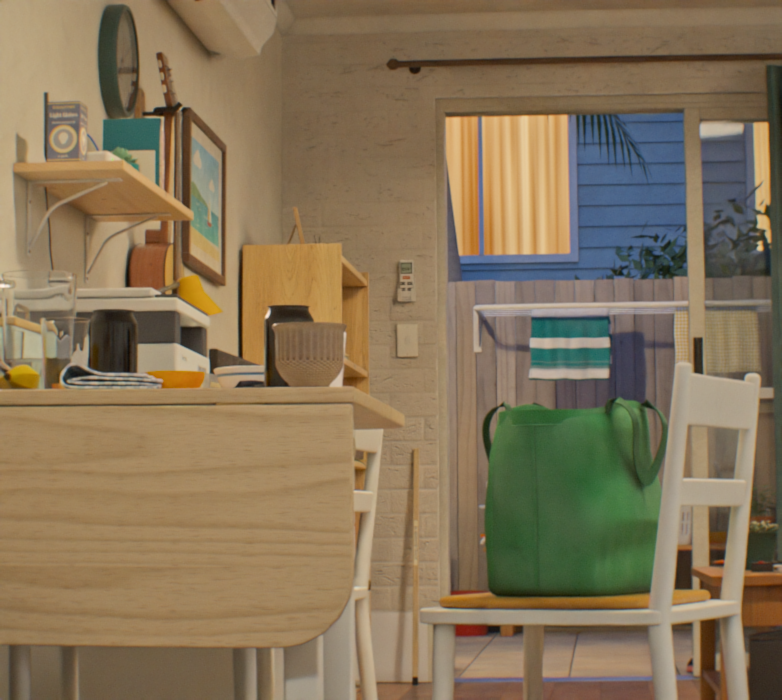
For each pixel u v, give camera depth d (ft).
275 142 25.793
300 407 8.889
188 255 19.786
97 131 16.528
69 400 9.062
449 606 10.784
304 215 26.238
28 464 8.972
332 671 10.165
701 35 26.016
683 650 30.704
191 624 8.834
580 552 10.585
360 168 26.238
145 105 18.327
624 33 26.115
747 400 11.171
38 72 14.763
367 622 14.349
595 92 26.064
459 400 36.985
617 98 26.128
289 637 8.790
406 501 25.744
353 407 9.336
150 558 8.880
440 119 26.307
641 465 10.895
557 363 35.234
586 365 35.188
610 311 36.025
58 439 8.972
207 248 20.933
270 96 25.451
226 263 22.239
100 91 16.645
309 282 22.834
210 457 8.902
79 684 12.248
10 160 14.020
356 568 14.380
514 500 10.754
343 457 8.850
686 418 10.360
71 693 11.615
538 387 36.875
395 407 25.878
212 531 8.868
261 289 22.875
